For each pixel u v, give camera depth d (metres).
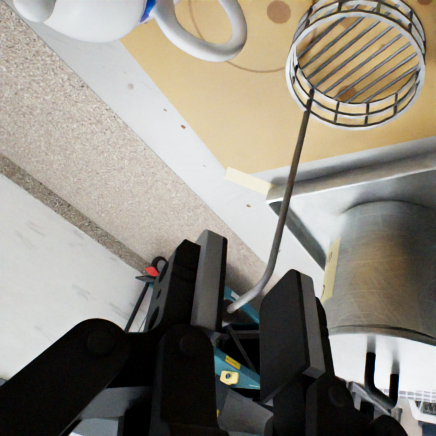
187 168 0.417
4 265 2.040
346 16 0.236
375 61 0.283
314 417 0.103
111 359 0.083
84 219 2.413
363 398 3.930
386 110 0.297
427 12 0.251
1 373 1.972
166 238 2.456
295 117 0.336
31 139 1.944
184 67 0.318
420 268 0.350
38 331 2.137
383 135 0.333
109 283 2.517
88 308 2.383
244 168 0.399
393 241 0.363
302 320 0.125
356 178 0.362
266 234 0.487
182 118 0.363
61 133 1.866
